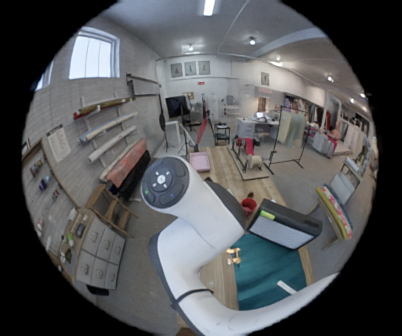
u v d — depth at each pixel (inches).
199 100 221.84
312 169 82.20
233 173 40.01
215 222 4.75
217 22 49.82
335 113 180.70
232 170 41.55
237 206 5.61
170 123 138.61
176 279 3.19
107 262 22.51
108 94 53.49
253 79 188.65
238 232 4.88
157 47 100.32
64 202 20.46
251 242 18.64
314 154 107.02
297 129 68.51
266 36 56.50
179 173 4.77
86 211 27.65
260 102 218.24
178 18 39.97
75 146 32.13
